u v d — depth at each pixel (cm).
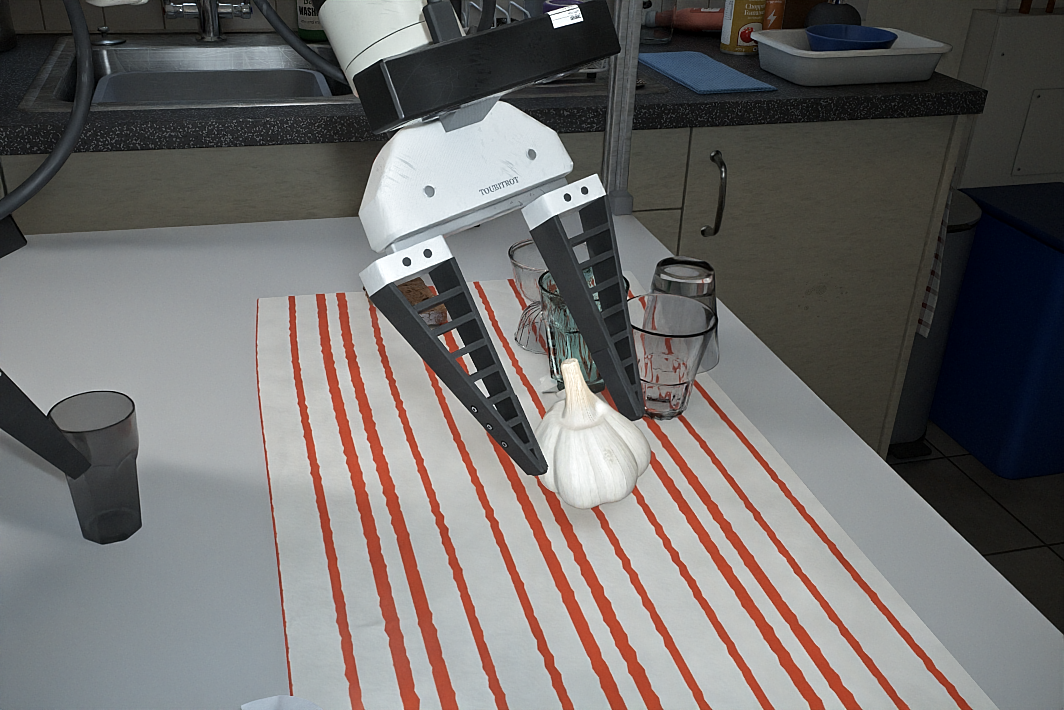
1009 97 233.7
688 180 167.2
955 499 224.9
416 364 104.4
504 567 76.8
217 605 72.3
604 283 53.2
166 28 189.4
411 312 47.5
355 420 94.4
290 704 60.5
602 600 73.9
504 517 82.2
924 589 76.4
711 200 170.1
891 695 66.9
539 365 105.1
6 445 89.2
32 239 130.3
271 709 61.4
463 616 72.0
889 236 183.0
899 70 171.7
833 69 167.8
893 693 67.1
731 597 74.7
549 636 70.5
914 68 172.4
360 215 49.8
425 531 80.3
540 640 70.1
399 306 47.8
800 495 86.3
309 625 70.7
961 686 67.9
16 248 61.8
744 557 78.8
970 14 232.9
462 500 84.0
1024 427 225.0
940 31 232.8
